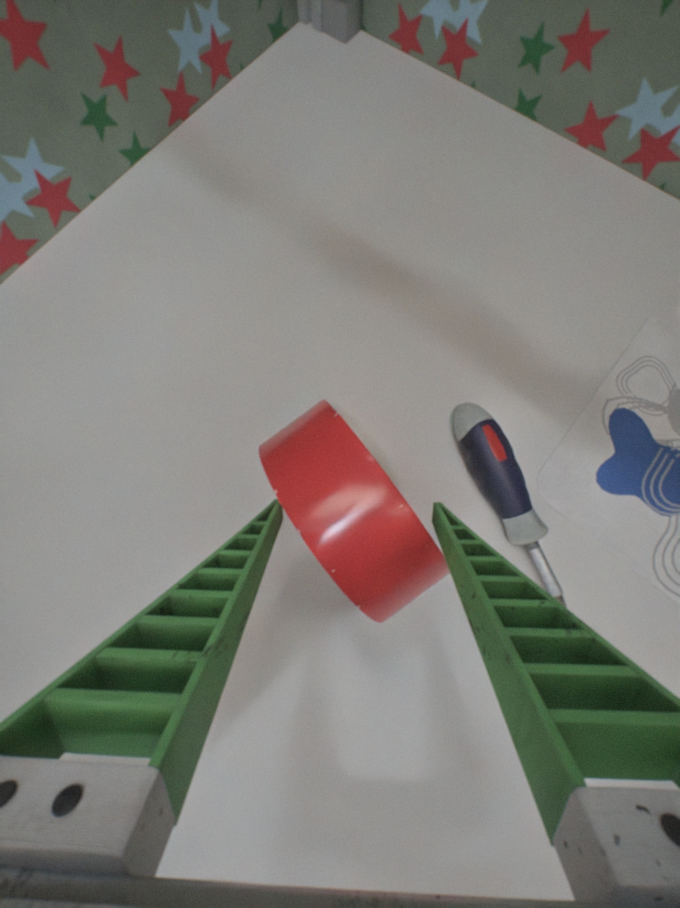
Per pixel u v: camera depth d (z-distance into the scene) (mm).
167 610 111
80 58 317
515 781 272
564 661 98
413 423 337
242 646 294
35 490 323
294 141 415
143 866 60
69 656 292
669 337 356
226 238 384
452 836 264
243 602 116
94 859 55
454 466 328
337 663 291
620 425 335
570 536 313
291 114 424
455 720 281
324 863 261
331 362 351
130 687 92
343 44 451
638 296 368
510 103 423
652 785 271
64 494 322
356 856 261
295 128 419
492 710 283
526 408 340
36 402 342
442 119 422
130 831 57
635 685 85
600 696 86
